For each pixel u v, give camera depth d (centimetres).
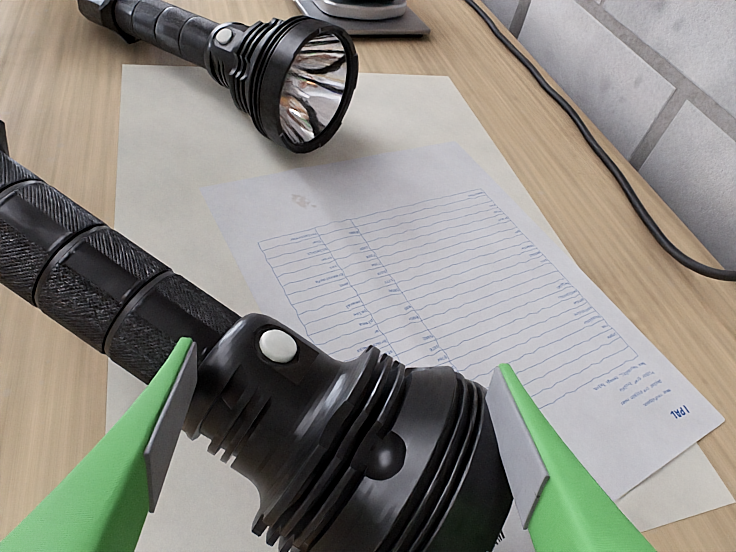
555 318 33.2
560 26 58.5
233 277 30.7
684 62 44.4
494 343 31.0
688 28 43.7
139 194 33.7
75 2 48.9
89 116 38.1
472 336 31.0
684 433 29.2
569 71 57.8
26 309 26.8
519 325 32.2
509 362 30.2
